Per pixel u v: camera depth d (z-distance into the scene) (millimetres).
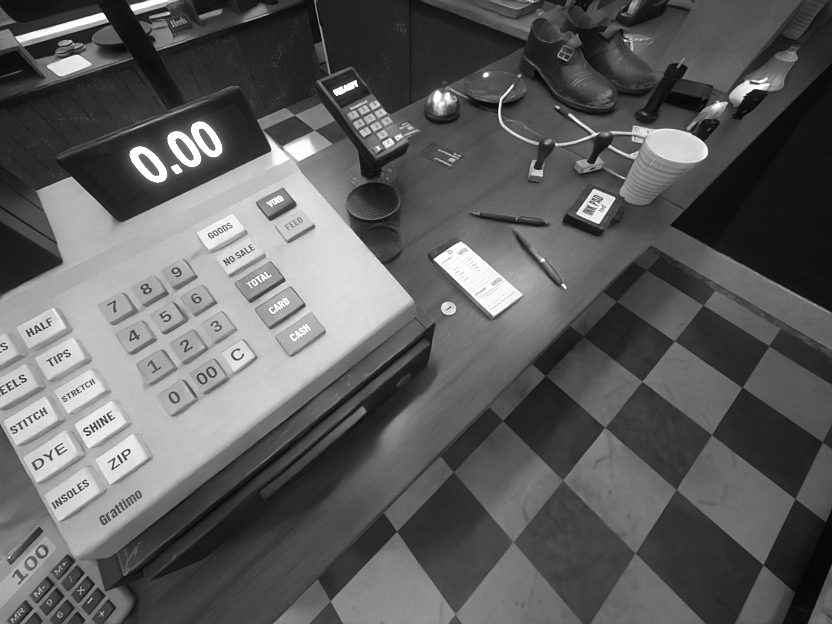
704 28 675
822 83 971
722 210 1344
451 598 985
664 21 899
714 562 1010
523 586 994
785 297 1349
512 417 1250
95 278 266
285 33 2129
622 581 993
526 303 448
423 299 457
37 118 1658
